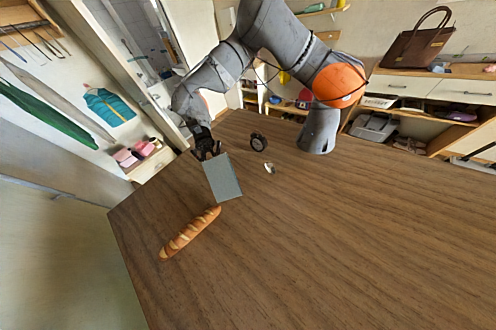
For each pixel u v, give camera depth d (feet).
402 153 2.200
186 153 3.152
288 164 2.448
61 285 1.438
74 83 3.875
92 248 2.038
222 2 5.557
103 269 1.902
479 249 1.362
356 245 1.547
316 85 1.591
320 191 2.025
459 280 1.256
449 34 2.712
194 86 1.485
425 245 1.448
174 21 5.054
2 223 1.500
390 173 2.020
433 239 1.468
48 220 1.898
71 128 3.546
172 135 4.855
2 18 2.798
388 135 4.649
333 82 1.480
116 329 1.474
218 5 5.740
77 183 3.305
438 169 1.938
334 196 1.943
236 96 7.711
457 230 1.482
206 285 1.545
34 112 2.791
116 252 2.297
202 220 1.898
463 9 2.766
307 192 2.049
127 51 9.497
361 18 3.646
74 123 4.046
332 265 1.472
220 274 1.588
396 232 1.561
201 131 1.584
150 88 9.623
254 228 1.849
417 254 1.414
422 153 4.305
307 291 1.377
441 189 1.767
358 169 2.150
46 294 1.305
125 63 2.555
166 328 1.378
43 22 2.776
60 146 4.161
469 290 1.210
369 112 4.971
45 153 3.347
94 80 4.141
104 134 3.855
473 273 1.269
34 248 1.527
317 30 4.356
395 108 3.956
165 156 5.848
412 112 3.774
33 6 2.776
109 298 1.665
